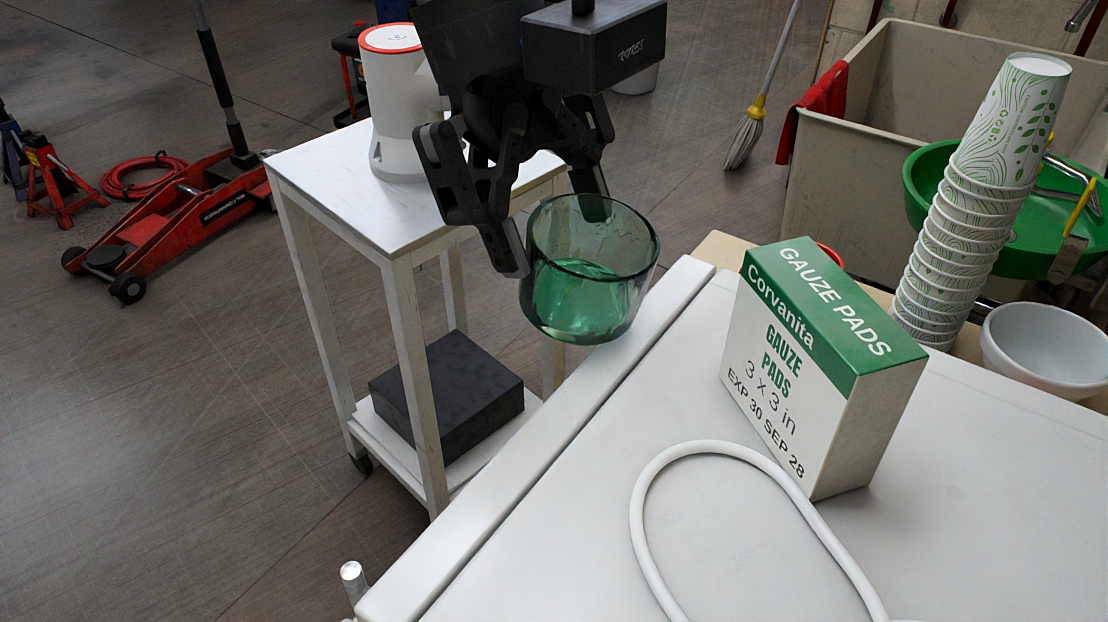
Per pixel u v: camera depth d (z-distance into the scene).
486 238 0.445
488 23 0.396
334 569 1.637
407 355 1.205
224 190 2.506
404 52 1.080
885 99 1.854
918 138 1.855
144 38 3.899
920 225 1.050
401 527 1.715
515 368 2.095
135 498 1.775
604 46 0.355
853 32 2.356
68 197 2.760
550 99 0.445
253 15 4.142
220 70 2.434
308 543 1.685
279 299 2.321
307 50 3.774
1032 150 0.687
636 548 0.371
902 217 1.417
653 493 0.403
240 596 1.591
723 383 0.463
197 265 2.451
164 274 2.416
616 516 0.392
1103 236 1.038
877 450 0.382
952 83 1.749
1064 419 0.440
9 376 2.076
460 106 0.423
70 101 3.353
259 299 2.321
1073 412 0.444
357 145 1.300
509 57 0.404
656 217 2.652
